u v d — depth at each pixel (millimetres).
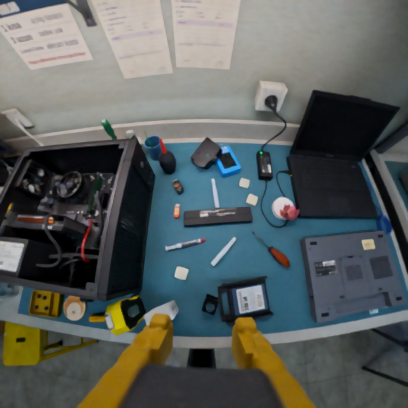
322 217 492
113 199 328
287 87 437
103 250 289
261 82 419
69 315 386
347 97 390
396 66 329
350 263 416
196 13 282
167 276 443
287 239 479
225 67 394
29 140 569
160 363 85
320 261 422
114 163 487
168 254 467
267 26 300
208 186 547
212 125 568
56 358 959
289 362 968
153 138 548
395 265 433
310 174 537
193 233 490
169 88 453
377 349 953
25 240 311
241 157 591
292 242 475
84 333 379
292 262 453
